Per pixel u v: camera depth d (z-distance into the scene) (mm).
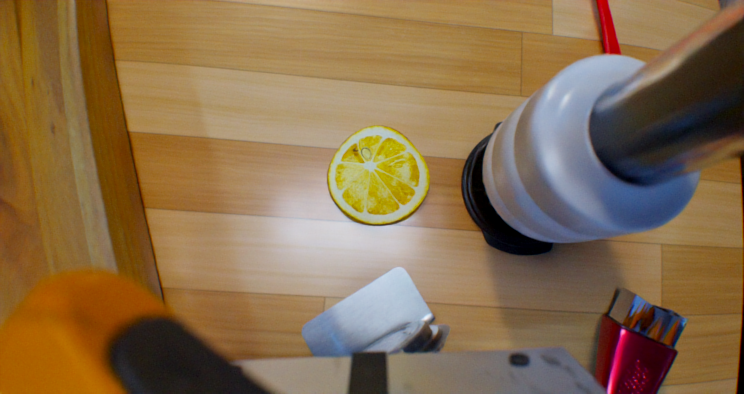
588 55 290
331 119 269
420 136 272
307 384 137
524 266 266
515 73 284
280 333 249
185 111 263
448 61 281
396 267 259
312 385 136
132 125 259
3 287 228
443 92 278
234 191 258
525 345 259
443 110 276
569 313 264
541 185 175
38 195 238
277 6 277
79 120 205
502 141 205
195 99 264
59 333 52
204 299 248
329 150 266
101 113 224
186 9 272
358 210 258
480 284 262
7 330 54
